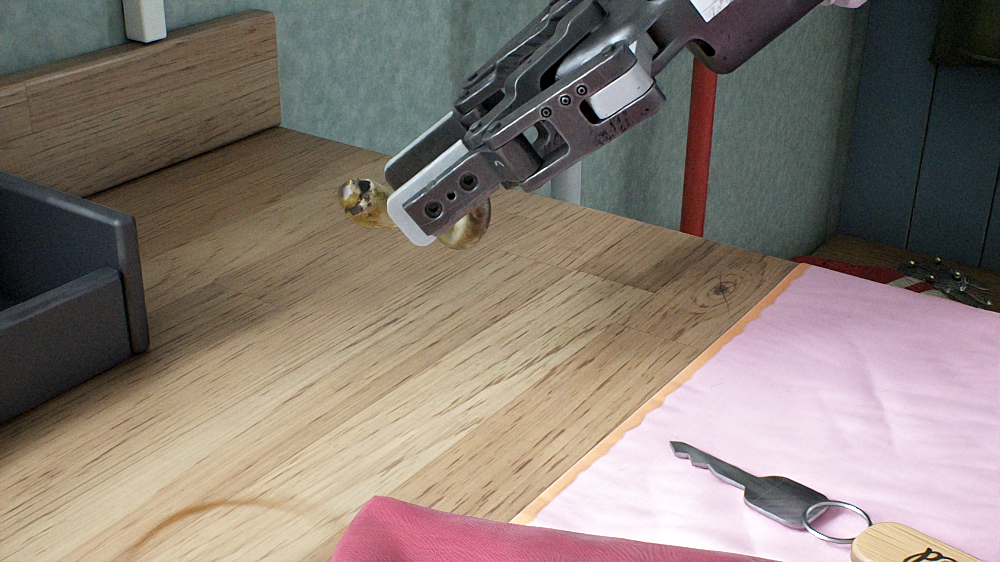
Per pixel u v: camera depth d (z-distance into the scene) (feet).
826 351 1.706
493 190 1.499
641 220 4.191
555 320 1.783
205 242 2.009
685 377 1.638
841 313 1.809
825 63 5.294
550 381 1.629
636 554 1.194
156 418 1.536
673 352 1.704
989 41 4.830
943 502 1.397
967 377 1.648
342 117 2.773
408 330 1.750
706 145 3.847
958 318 1.793
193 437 1.499
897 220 5.629
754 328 1.764
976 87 5.226
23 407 1.533
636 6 1.429
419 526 1.211
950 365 1.676
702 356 1.689
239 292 1.849
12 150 2.017
